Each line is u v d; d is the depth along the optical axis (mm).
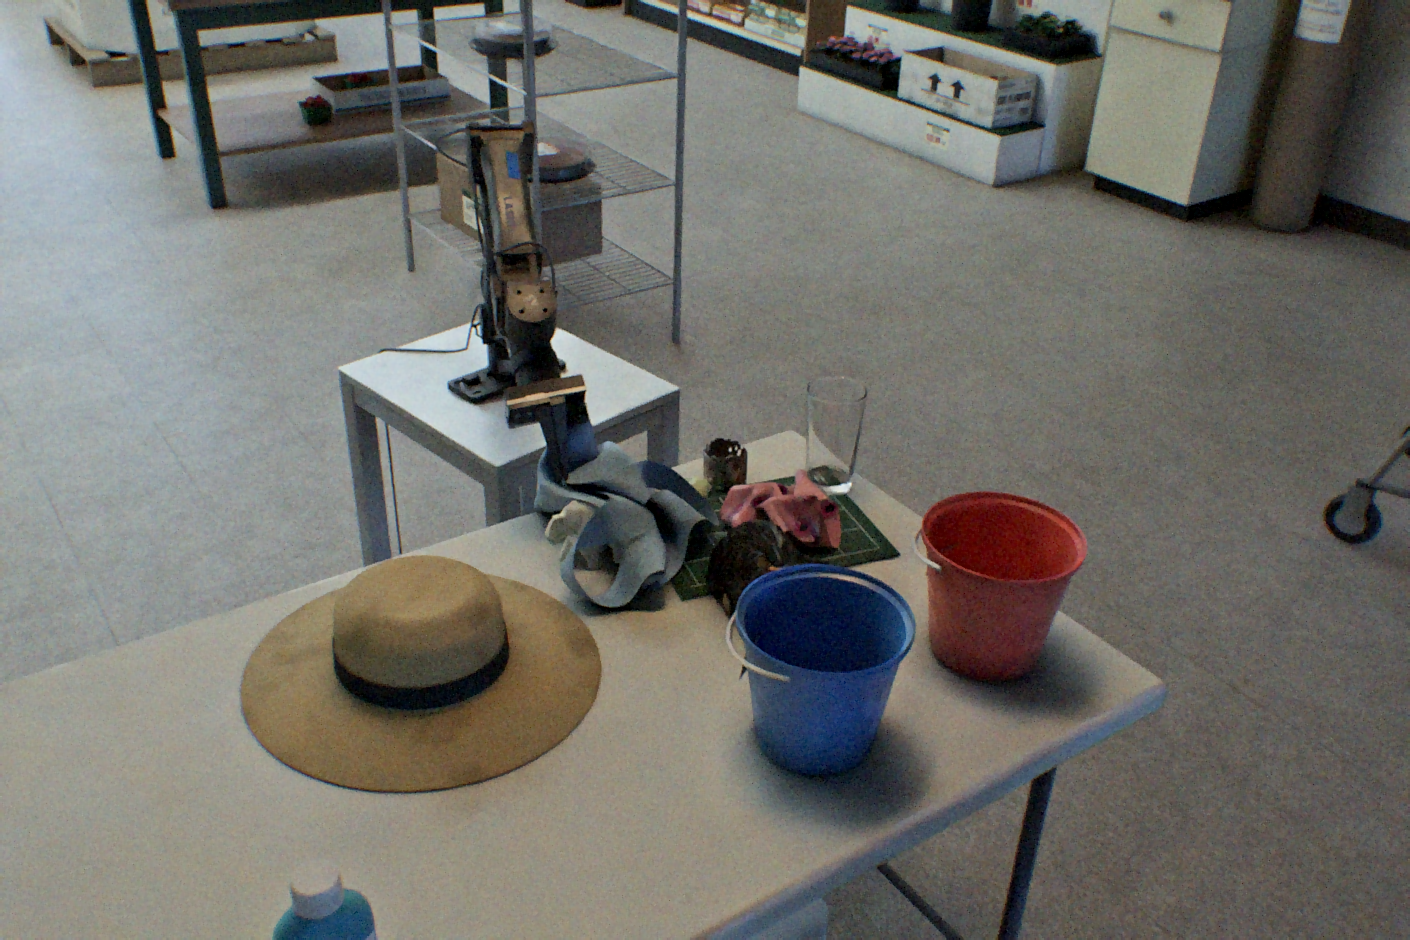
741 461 1747
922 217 4920
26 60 6520
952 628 1416
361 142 5528
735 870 1198
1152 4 4739
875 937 2038
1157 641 2709
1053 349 3934
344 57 6784
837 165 5446
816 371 3759
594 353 2121
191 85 4541
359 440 2091
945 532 1478
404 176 4144
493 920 1142
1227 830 2256
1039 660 1476
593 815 1252
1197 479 3288
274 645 1449
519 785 1283
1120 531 3069
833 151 5615
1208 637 2726
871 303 4199
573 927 1138
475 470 1853
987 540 1502
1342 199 4904
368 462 2121
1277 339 4042
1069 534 1430
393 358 2083
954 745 1351
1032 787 1531
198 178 5063
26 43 6819
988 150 5217
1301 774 2381
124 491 3096
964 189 5220
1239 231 4879
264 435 3346
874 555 1642
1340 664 2661
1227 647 2698
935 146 5457
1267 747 2440
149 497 3076
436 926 1135
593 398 1984
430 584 1382
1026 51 5276
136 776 1280
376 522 2184
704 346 3883
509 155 1708
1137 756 2408
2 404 3448
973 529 1495
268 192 4948
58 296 4059
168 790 1265
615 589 1552
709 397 3600
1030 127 5229
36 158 5209
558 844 1219
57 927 1124
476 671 1355
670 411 2027
